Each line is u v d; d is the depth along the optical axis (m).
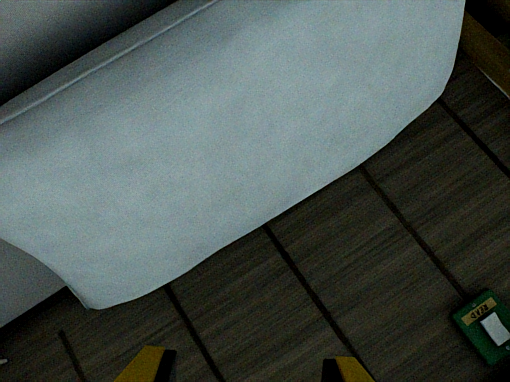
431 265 0.837
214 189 0.598
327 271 0.857
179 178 0.554
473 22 0.967
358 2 0.530
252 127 0.560
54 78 0.503
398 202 0.883
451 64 0.731
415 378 0.780
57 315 0.893
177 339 0.850
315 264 0.864
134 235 0.604
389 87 0.642
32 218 0.523
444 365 0.781
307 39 0.527
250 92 0.532
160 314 0.869
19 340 0.886
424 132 0.922
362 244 0.865
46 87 0.497
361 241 0.867
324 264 0.862
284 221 0.898
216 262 0.889
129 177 0.527
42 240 0.559
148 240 0.626
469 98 0.934
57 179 0.501
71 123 0.485
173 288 0.882
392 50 0.594
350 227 0.879
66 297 0.902
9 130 0.481
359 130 0.678
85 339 0.871
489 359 0.759
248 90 0.529
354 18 0.536
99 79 0.493
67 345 0.869
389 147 0.921
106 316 0.880
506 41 1.086
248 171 0.609
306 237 0.883
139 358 0.090
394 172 0.903
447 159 0.898
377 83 0.624
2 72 0.520
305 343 0.821
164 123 0.506
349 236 0.873
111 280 0.673
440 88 0.758
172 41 0.501
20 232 0.536
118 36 0.517
